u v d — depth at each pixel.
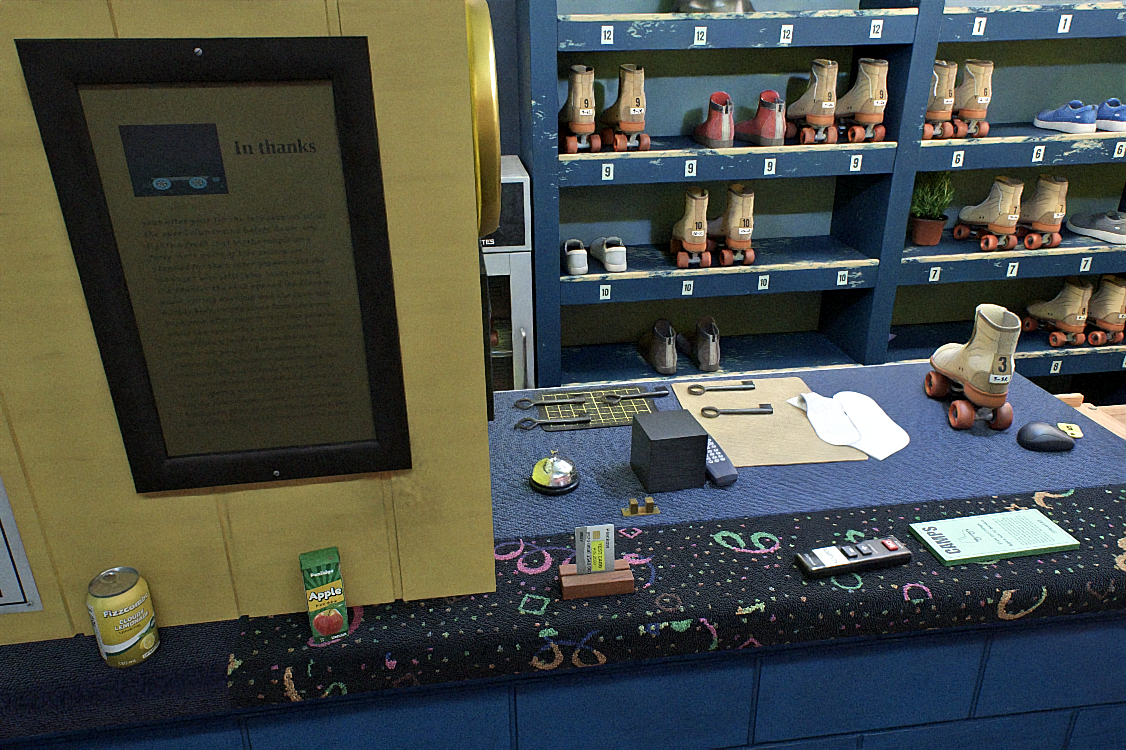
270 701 1.072
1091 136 2.807
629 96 2.561
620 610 1.139
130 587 1.018
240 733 1.287
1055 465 1.484
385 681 1.091
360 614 1.137
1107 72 3.137
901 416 1.659
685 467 1.397
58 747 1.247
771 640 1.163
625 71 2.553
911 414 1.667
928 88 2.657
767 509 1.361
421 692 1.308
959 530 1.287
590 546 1.167
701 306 3.274
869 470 1.471
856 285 2.901
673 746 1.436
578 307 3.200
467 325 1.014
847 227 3.085
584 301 2.777
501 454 1.532
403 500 1.098
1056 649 1.474
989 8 2.589
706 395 1.745
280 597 1.130
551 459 1.413
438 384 1.039
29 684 1.034
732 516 1.344
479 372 1.041
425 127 0.915
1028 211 3.021
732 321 3.320
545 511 1.360
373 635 1.100
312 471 1.038
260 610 1.133
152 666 1.056
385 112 0.903
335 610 1.075
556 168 2.584
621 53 2.854
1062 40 3.064
